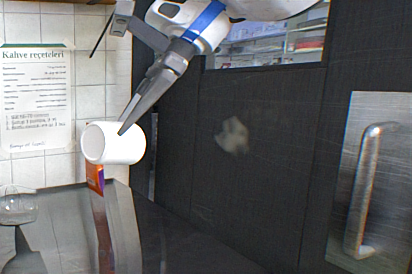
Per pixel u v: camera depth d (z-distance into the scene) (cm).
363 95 39.7
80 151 78.1
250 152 55.8
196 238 49.4
